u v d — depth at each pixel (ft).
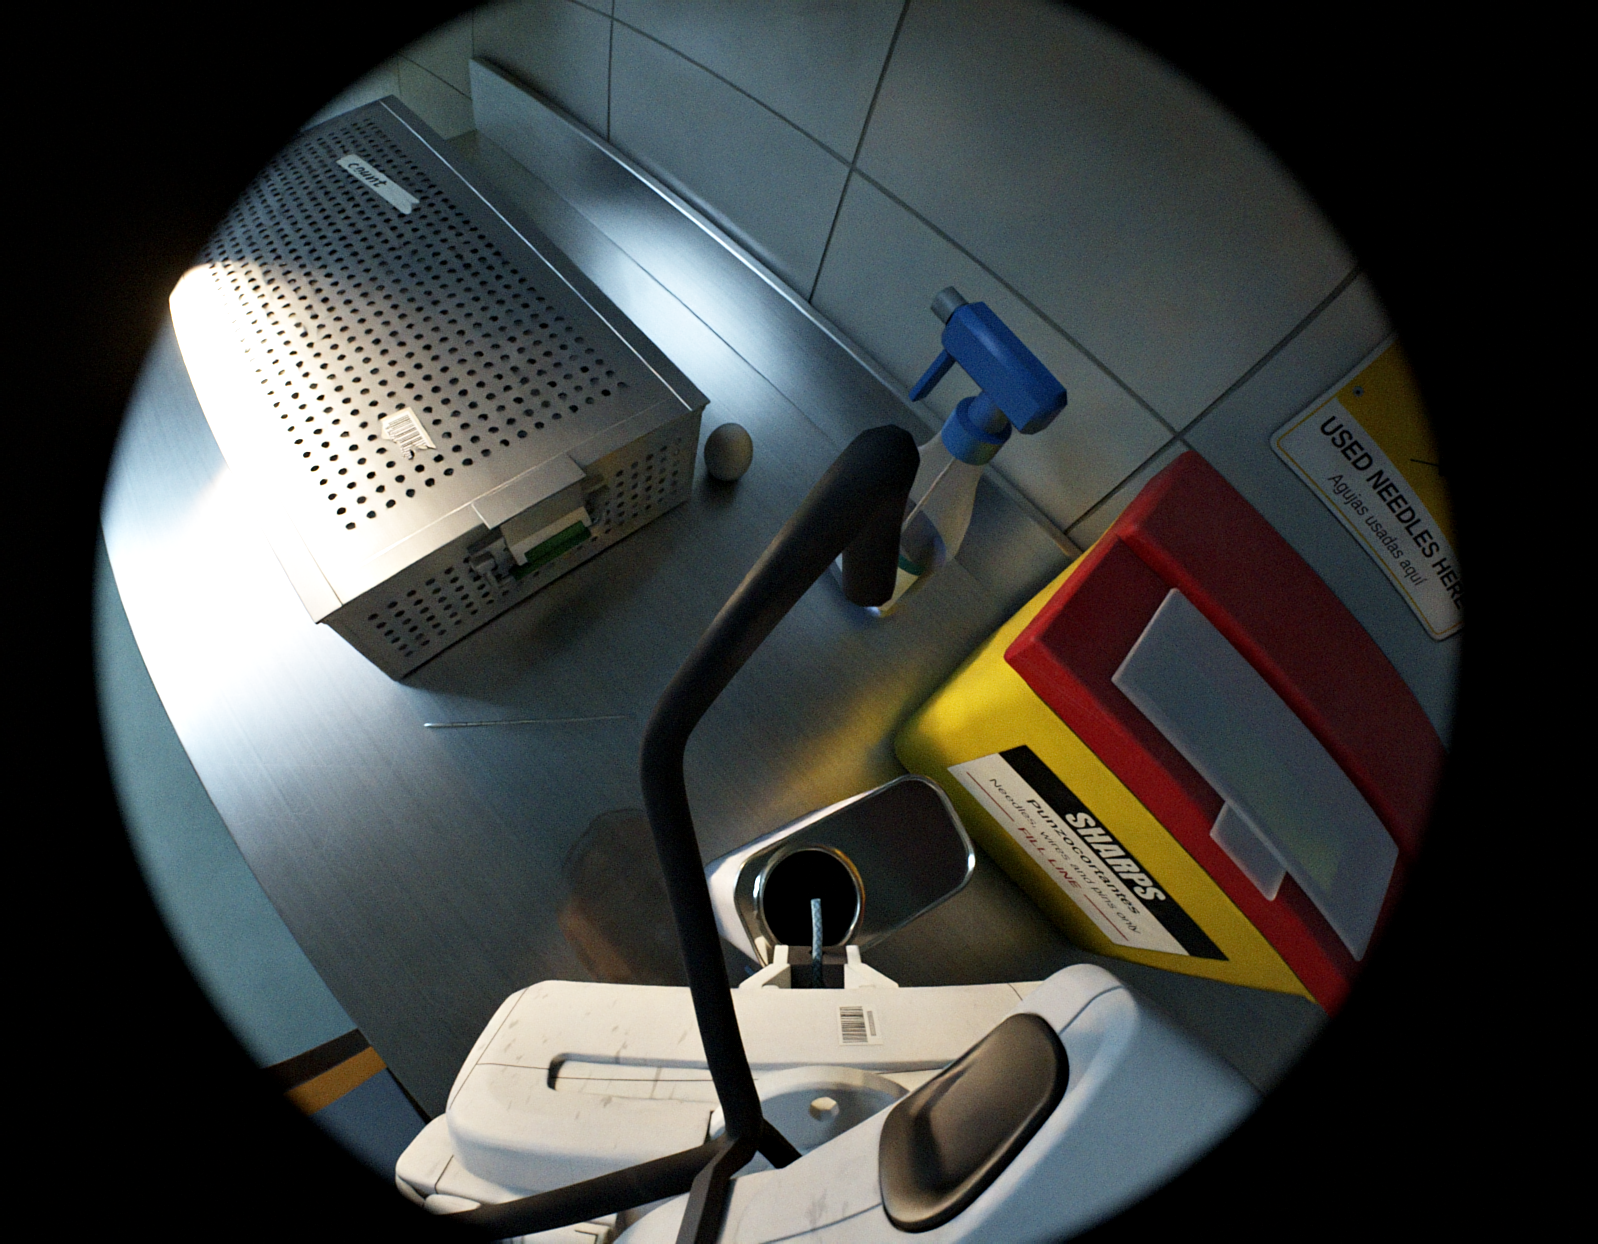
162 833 3.356
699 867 0.330
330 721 1.289
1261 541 0.982
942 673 1.676
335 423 1.178
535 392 1.312
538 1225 0.263
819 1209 0.232
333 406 1.162
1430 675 1.014
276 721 1.259
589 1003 0.569
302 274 1.282
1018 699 0.971
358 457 1.130
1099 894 1.167
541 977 1.189
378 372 1.248
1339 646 0.930
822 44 1.174
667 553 1.642
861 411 1.749
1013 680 0.962
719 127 1.518
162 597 1.291
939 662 1.688
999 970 1.387
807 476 1.850
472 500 1.146
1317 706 0.863
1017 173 1.093
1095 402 1.282
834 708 1.566
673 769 0.305
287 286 1.260
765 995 0.586
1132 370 1.178
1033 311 1.258
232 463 1.062
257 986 3.183
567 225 2.093
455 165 1.539
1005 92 1.004
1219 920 0.910
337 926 1.133
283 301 1.240
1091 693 0.824
